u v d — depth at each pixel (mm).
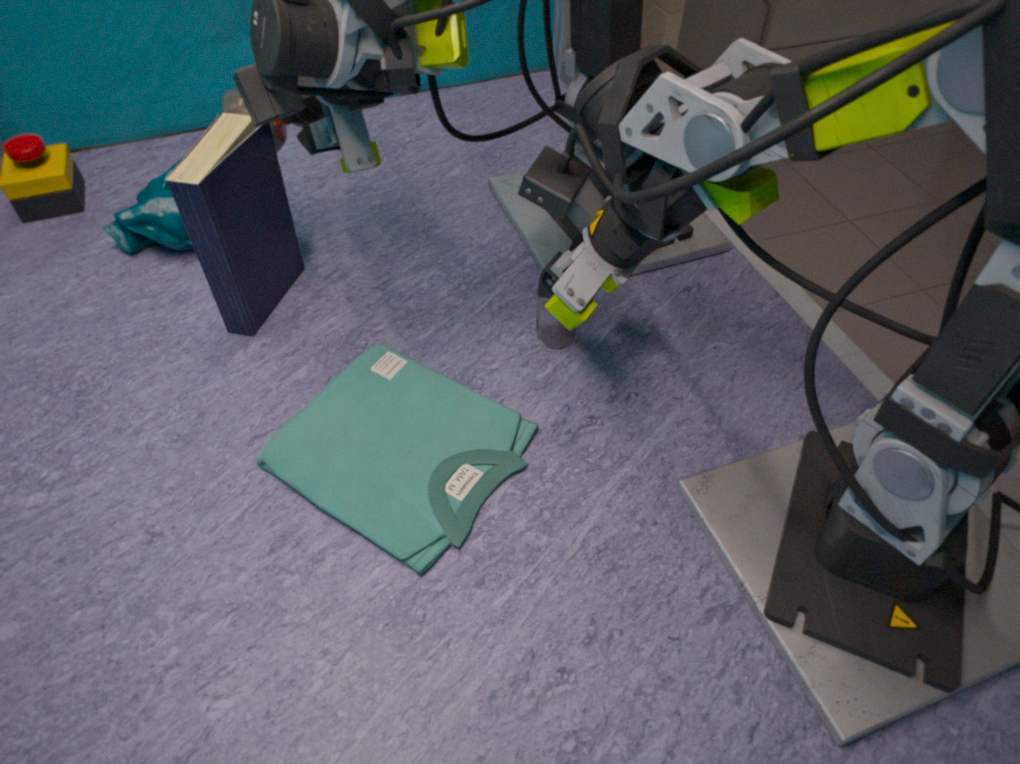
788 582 523
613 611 531
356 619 526
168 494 596
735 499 579
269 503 591
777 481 591
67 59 869
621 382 679
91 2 833
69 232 828
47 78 877
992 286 353
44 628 521
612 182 511
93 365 691
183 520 580
